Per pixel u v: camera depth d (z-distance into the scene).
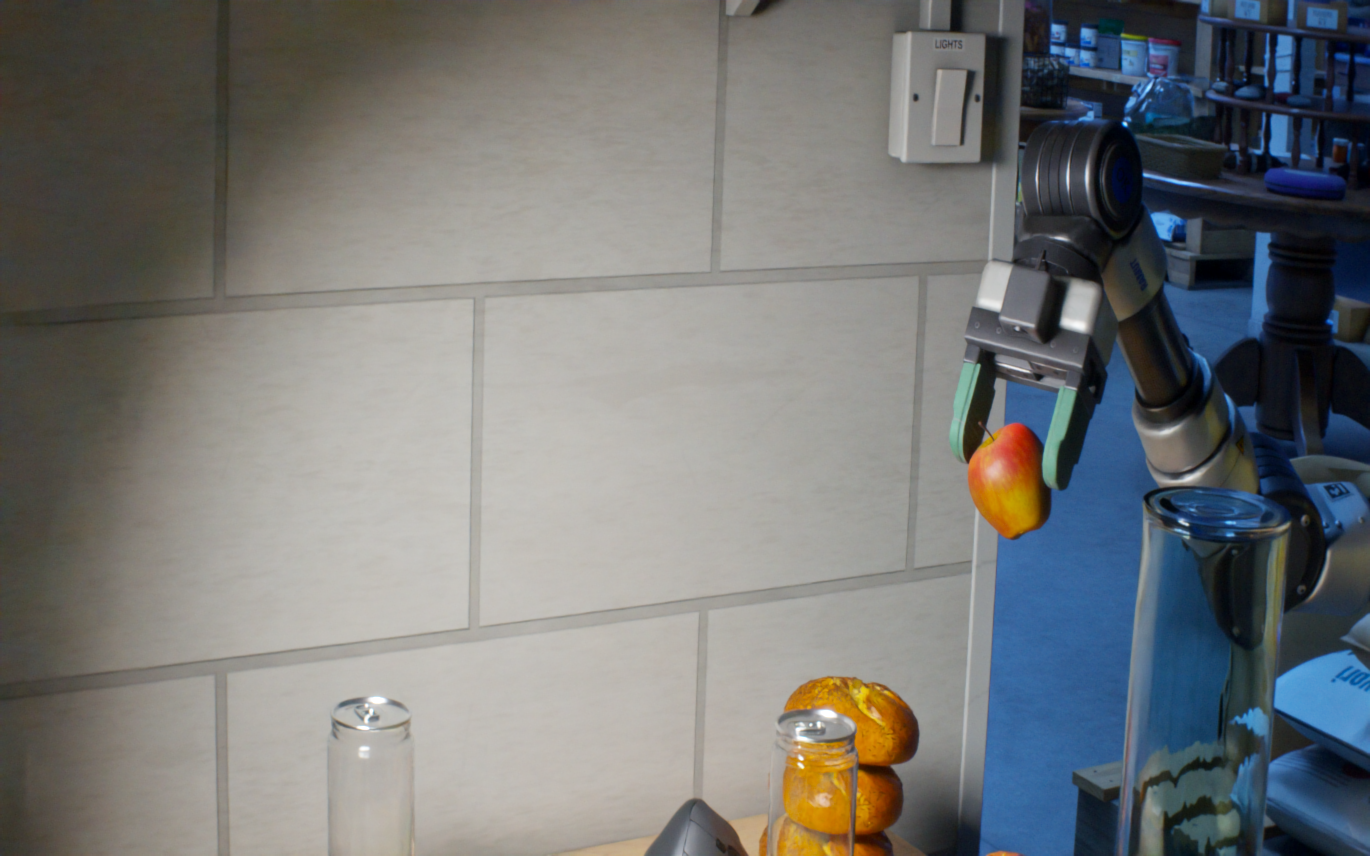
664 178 1.824
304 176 1.658
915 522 2.014
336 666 1.732
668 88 1.813
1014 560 5.997
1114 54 11.484
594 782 1.874
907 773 2.053
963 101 1.936
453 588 1.777
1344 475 4.229
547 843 1.859
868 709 1.782
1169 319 1.622
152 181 1.595
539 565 1.816
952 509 2.034
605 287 1.810
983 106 1.985
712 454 1.888
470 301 1.748
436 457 1.752
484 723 1.810
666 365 1.851
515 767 1.831
